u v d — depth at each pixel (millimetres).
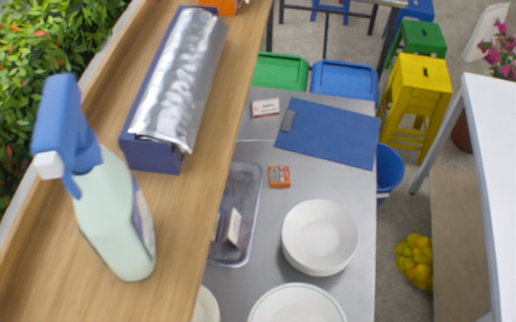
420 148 2211
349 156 1275
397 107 2012
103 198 358
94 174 347
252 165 1236
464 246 1761
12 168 2316
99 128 631
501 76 1924
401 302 1839
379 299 1851
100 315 454
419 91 1911
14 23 2525
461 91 1583
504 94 1478
